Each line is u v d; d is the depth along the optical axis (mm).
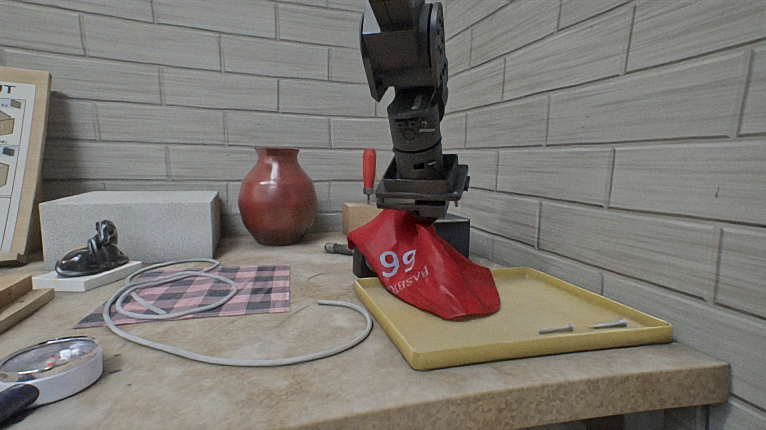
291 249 779
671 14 436
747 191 376
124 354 377
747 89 377
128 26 819
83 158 825
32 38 785
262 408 295
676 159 428
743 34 381
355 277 604
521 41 647
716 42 399
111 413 296
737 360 389
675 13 432
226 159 896
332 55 932
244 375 338
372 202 969
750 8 378
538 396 335
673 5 434
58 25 792
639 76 464
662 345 414
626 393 360
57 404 310
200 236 686
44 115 742
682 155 423
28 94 747
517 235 661
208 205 683
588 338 388
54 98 802
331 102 945
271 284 562
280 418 285
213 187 896
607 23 503
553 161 582
